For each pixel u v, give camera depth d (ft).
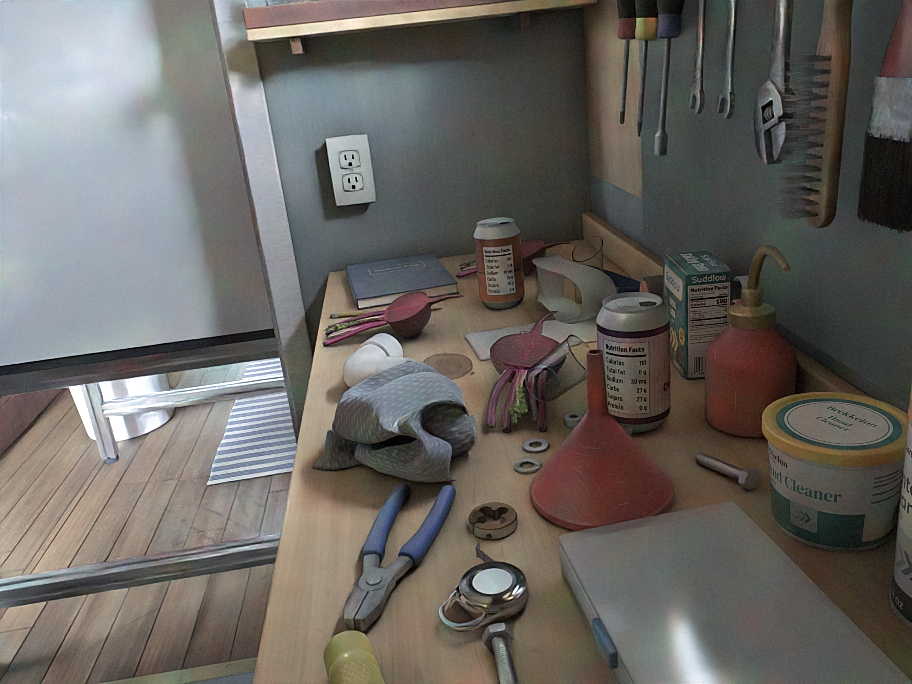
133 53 4.578
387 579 1.782
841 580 1.687
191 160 4.814
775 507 1.871
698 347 2.669
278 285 4.666
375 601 1.712
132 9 4.503
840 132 1.842
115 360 5.221
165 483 8.478
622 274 4.008
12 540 7.712
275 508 7.749
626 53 3.243
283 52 4.282
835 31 1.781
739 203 2.661
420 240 4.714
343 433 2.332
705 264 2.673
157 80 4.641
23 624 6.460
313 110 4.399
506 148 4.589
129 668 5.834
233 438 9.323
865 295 2.017
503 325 3.462
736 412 2.282
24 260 4.885
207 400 8.965
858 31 1.902
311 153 4.475
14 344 5.049
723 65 2.642
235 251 5.031
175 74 4.643
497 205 4.695
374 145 4.499
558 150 4.626
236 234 4.996
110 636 6.199
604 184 4.421
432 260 4.459
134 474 8.752
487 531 1.947
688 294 2.607
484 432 2.510
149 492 8.327
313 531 2.076
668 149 3.246
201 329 5.172
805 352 2.449
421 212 4.658
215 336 5.220
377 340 2.985
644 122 3.491
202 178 4.857
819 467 1.706
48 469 9.098
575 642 1.594
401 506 2.120
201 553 5.893
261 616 6.229
